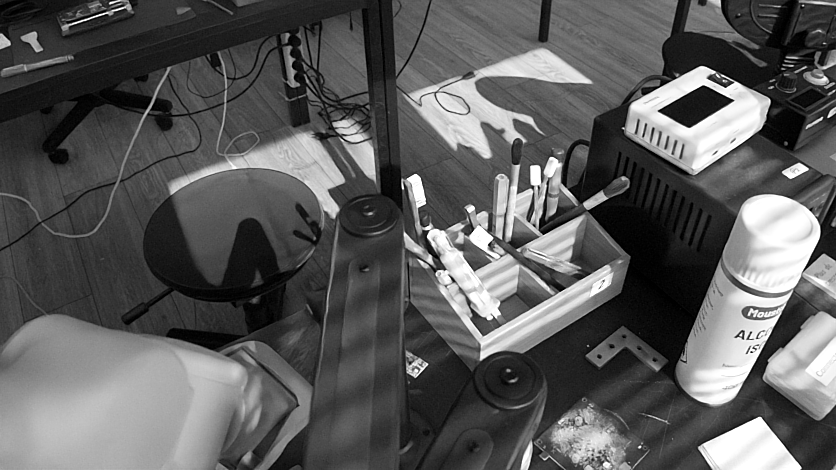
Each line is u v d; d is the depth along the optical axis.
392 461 0.297
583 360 0.672
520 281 0.711
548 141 2.195
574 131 2.232
